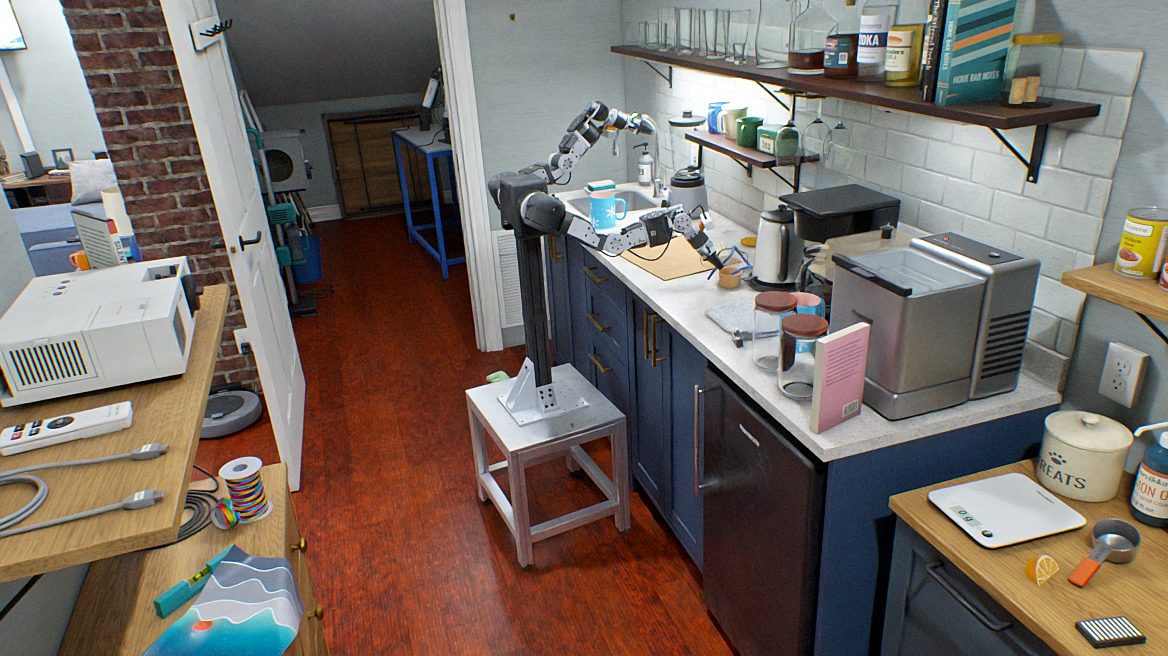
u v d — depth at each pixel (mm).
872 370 1669
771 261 2297
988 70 1627
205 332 1402
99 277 1368
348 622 2450
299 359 3829
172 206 3416
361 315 4694
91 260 1495
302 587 1779
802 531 1725
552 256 3339
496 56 3607
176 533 912
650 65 3260
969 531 1460
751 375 1874
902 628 1664
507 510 2682
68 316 1209
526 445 2431
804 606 1797
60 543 885
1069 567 1392
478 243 3909
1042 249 1715
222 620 1384
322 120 6363
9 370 1142
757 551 1961
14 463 1043
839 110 2283
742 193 2907
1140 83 1468
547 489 3011
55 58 6337
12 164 6511
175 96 3269
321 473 3199
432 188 4887
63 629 1389
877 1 2073
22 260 1505
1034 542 1452
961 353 1633
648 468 2768
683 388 2322
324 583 2614
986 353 1657
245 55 5445
